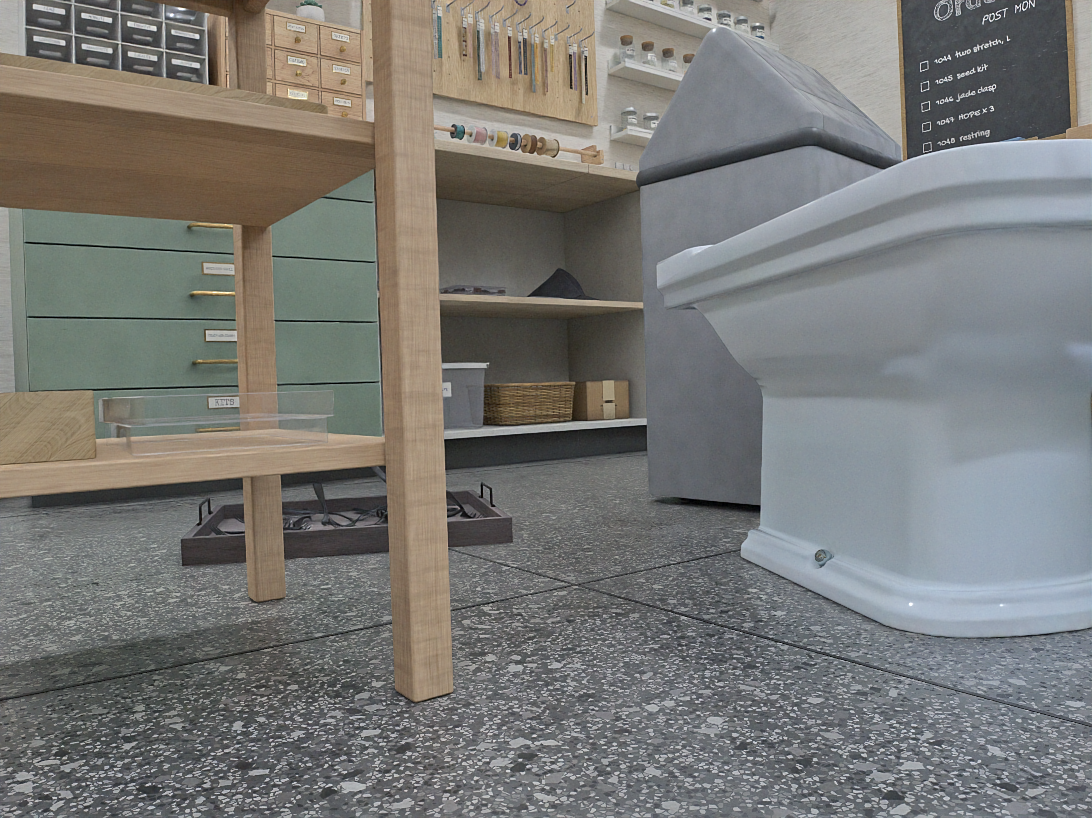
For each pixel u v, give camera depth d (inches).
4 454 20.00
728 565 40.39
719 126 56.36
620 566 41.01
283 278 79.04
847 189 27.45
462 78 111.96
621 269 113.00
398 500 23.97
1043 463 29.04
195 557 44.06
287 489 78.19
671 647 28.18
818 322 32.33
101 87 20.13
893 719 21.46
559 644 28.93
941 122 125.30
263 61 35.76
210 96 21.69
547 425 99.01
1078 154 22.27
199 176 27.09
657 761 19.64
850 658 26.34
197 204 31.06
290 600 36.13
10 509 68.86
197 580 40.48
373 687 25.20
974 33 120.36
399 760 20.11
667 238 60.09
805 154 51.91
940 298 25.16
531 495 68.73
